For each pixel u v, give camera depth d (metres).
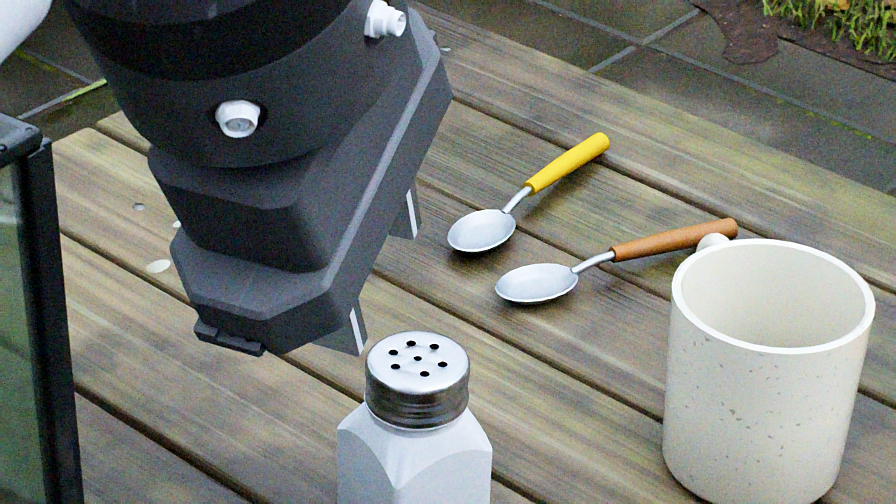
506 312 0.951
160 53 0.510
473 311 0.951
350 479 0.784
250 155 0.547
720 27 2.840
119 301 0.950
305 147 0.549
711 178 1.059
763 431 0.802
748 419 0.800
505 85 1.140
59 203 1.022
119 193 1.032
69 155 1.063
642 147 1.085
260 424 0.874
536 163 1.068
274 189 0.566
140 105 0.540
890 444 0.874
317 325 0.605
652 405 0.894
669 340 0.826
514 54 1.172
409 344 0.775
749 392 0.793
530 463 0.857
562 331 0.939
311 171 0.569
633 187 1.050
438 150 1.077
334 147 0.574
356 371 0.909
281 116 0.535
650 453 0.865
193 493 0.834
